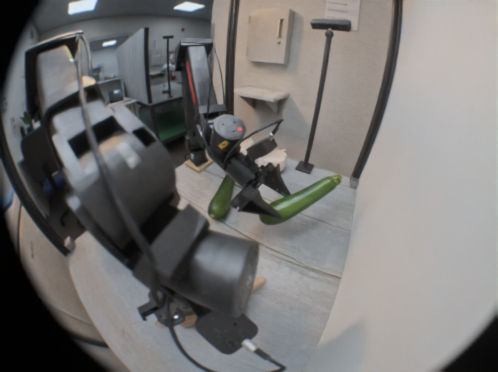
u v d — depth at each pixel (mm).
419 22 176
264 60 1009
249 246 96
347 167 1152
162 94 1819
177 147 2051
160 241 67
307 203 328
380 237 203
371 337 71
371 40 736
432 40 140
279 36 908
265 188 518
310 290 252
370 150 497
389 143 321
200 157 545
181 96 1767
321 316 200
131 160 67
